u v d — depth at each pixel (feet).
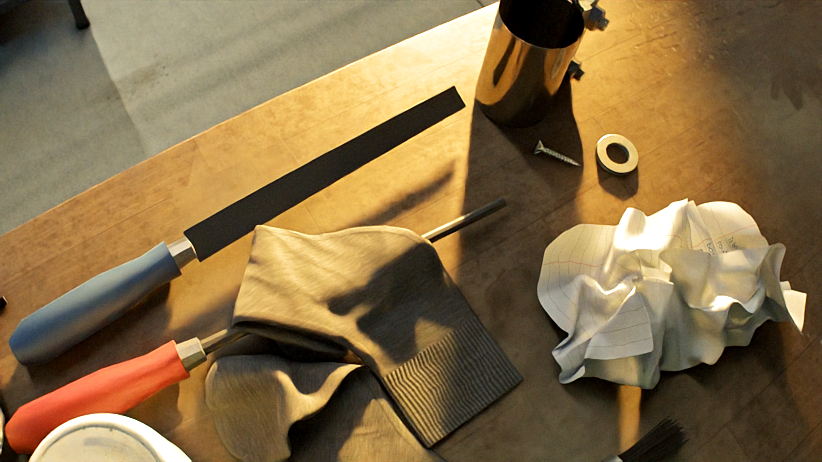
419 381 1.211
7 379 1.148
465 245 1.344
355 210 1.357
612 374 1.181
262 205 1.291
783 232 1.425
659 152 1.484
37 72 4.984
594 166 1.450
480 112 1.484
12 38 5.119
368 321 1.224
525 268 1.334
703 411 1.234
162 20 5.284
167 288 1.255
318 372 1.170
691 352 1.232
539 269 1.335
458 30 1.583
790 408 1.247
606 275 1.280
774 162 1.507
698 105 1.556
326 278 1.219
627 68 1.582
